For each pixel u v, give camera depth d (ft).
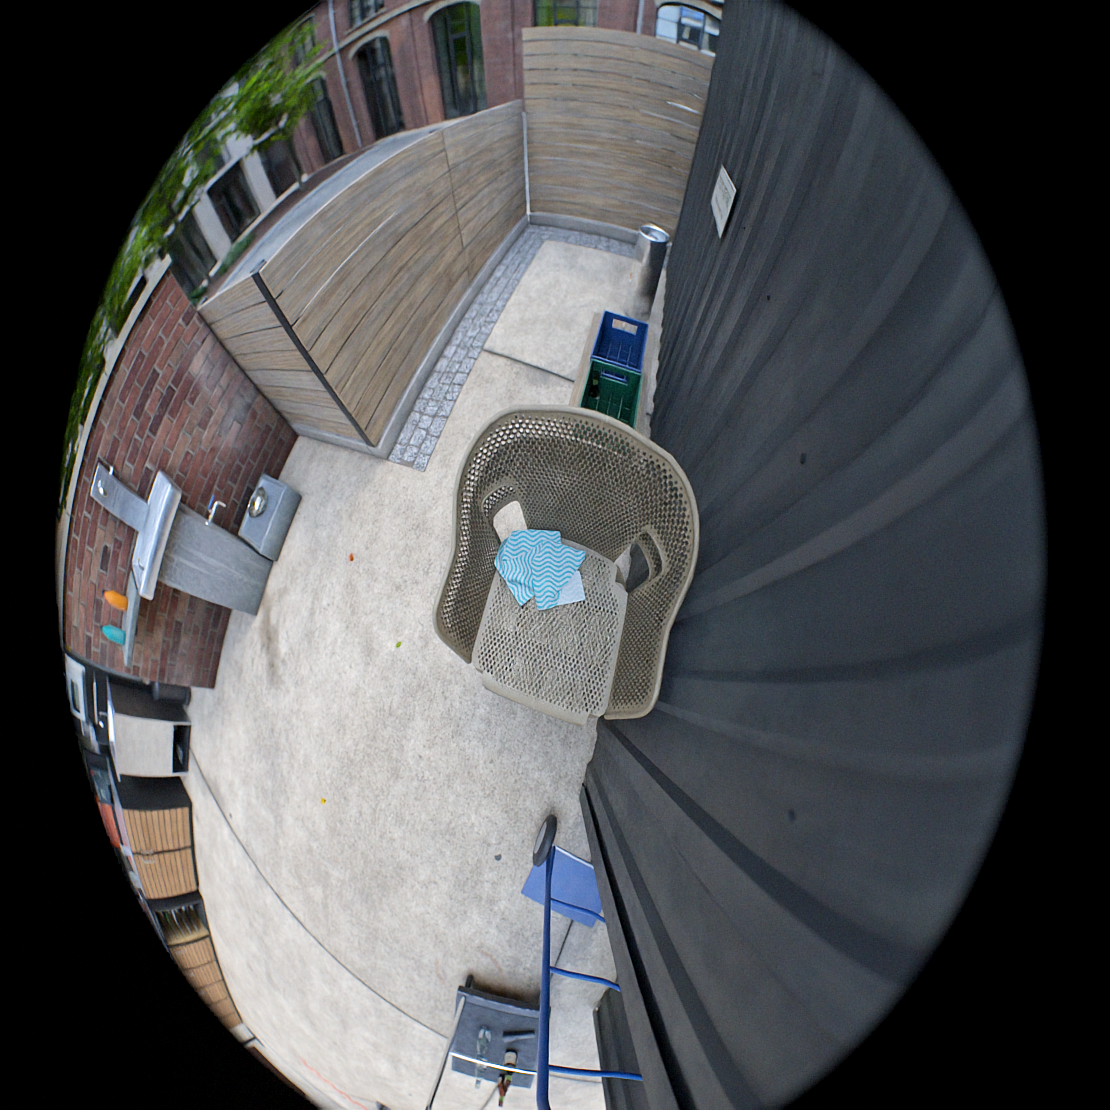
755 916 0.547
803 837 0.560
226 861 2.706
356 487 5.177
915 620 0.394
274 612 4.451
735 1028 0.327
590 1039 2.402
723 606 1.535
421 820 3.646
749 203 1.622
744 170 1.653
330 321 3.131
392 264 3.816
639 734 2.362
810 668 0.779
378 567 4.732
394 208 3.283
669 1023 0.548
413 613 4.526
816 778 0.606
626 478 2.322
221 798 3.194
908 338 0.394
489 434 2.039
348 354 3.667
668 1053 0.450
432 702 4.155
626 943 1.175
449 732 4.041
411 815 3.658
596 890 3.372
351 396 4.011
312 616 4.462
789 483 1.104
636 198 6.507
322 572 4.694
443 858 3.493
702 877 0.894
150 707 2.346
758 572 1.196
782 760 0.784
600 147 5.493
